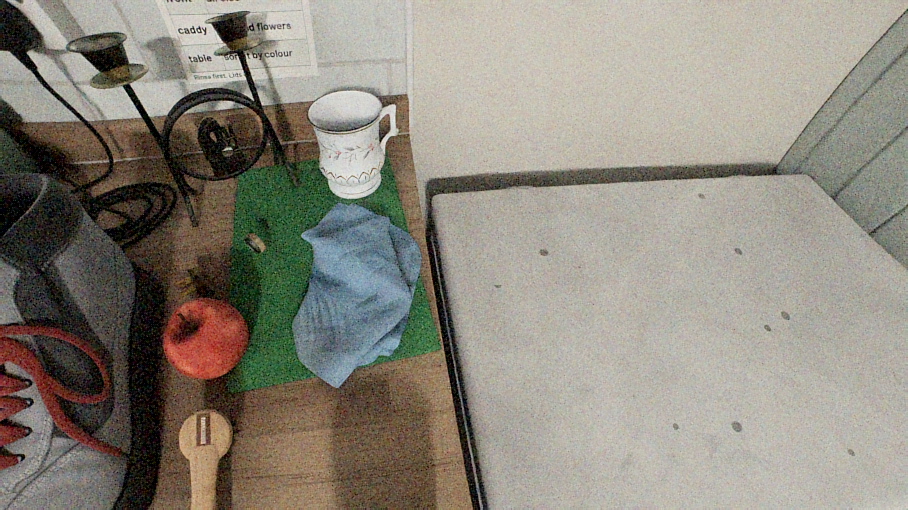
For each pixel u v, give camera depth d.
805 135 0.766
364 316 0.397
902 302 0.542
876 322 0.516
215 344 0.325
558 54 0.567
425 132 0.631
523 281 0.519
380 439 0.343
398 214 0.499
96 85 0.340
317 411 0.352
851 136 0.683
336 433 0.342
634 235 0.583
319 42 0.493
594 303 0.506
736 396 0.438
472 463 0.442
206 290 0.411
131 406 0.308
